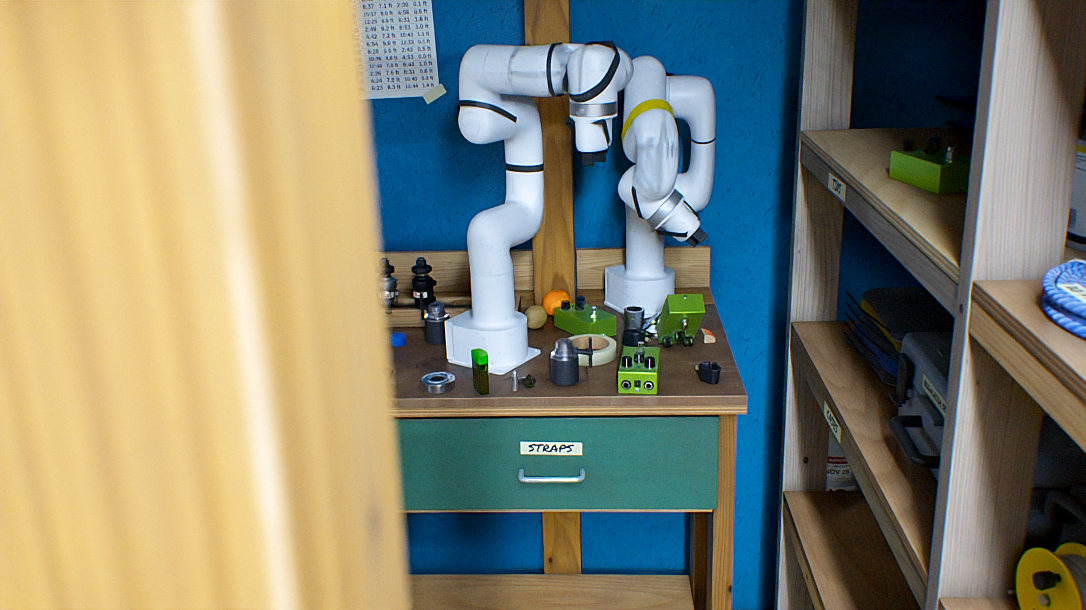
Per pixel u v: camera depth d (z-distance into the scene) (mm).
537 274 2223
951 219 1283
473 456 1860
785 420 2117
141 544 165
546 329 2105
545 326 2123
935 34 2158
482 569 2635
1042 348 892
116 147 144
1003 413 1102
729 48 2188
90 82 141
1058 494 1056
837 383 1750
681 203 1869
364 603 218
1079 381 823
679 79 2006
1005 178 1022
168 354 154
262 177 156
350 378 208
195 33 139
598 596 2369
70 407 158
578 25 2189
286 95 168
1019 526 1144
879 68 2186
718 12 2166
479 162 2294
